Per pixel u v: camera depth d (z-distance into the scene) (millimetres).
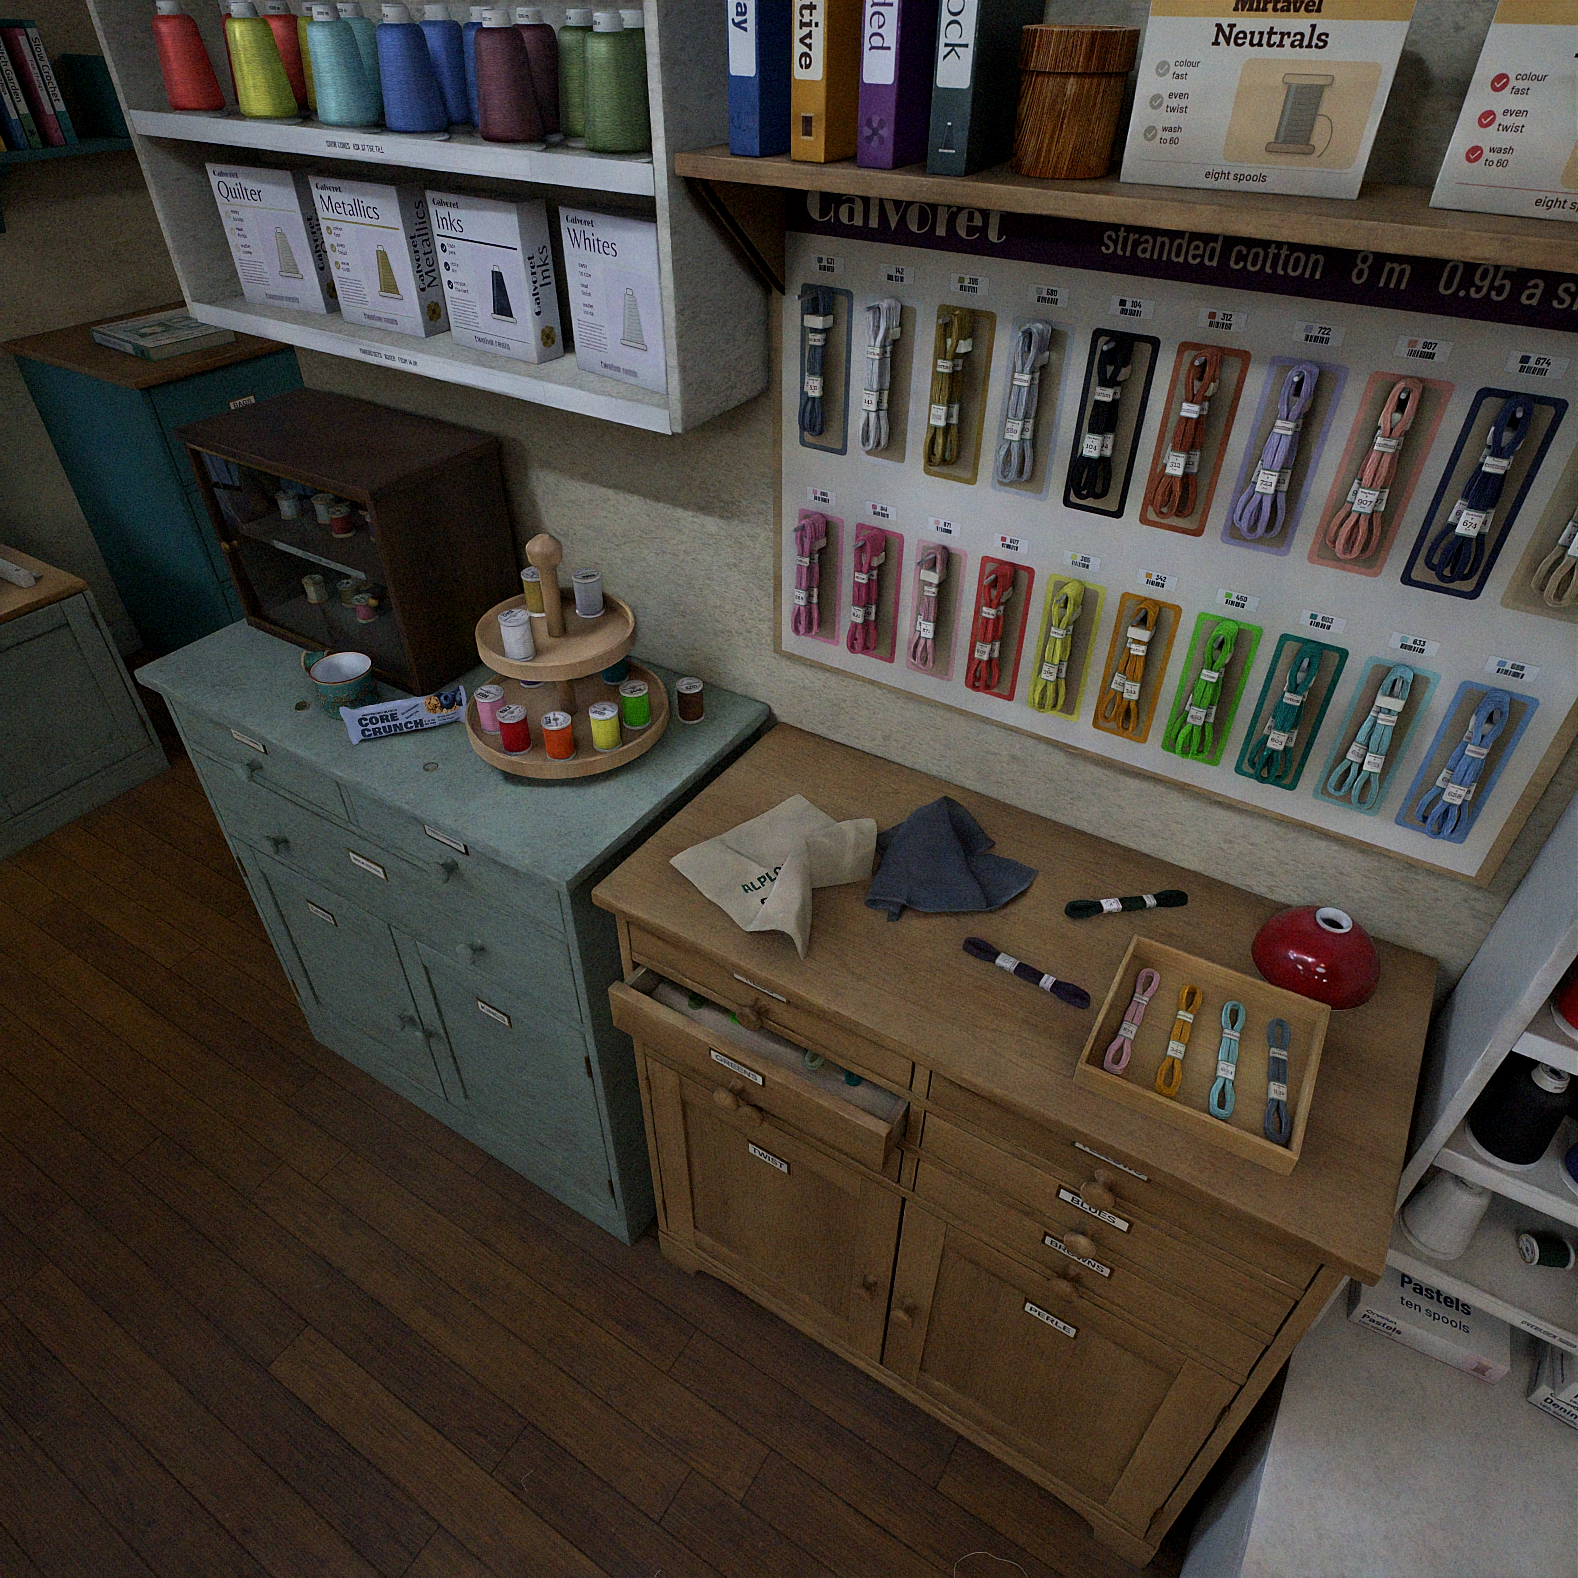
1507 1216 1156
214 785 1667
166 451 2610
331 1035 2032
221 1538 1437
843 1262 1425
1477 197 706
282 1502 1471
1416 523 909
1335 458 916
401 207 1232
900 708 1364
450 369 1233
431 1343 1641
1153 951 1118
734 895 1199
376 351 1286
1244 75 735
